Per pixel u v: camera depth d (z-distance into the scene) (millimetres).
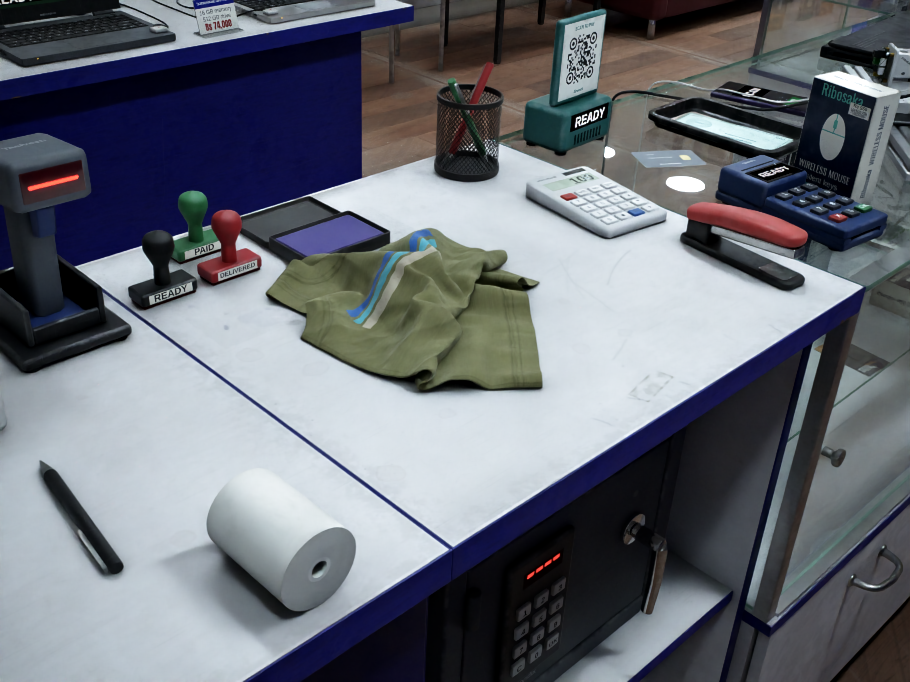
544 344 961
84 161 835
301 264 1038
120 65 2045
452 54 5005
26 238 876
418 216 1191
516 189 1271
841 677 1828
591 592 1185
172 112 2270
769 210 1208
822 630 1550
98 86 2127
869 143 1216
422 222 1177
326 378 896
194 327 959
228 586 682
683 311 1026
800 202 1187
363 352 930
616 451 837
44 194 821
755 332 997
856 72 1668
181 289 999
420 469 795
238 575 691
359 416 851
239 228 1020
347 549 669
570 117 1347
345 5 2433
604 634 1255
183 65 2142
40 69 1964
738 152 1400
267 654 635
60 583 678
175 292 996
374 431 834
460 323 982
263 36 2249
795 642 1469
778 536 1290
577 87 1373
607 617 1246
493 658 1078
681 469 1341
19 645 633
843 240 1142
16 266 906
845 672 1838
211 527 679
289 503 663
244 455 800
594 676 1217
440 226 1170
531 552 1035
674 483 1221
